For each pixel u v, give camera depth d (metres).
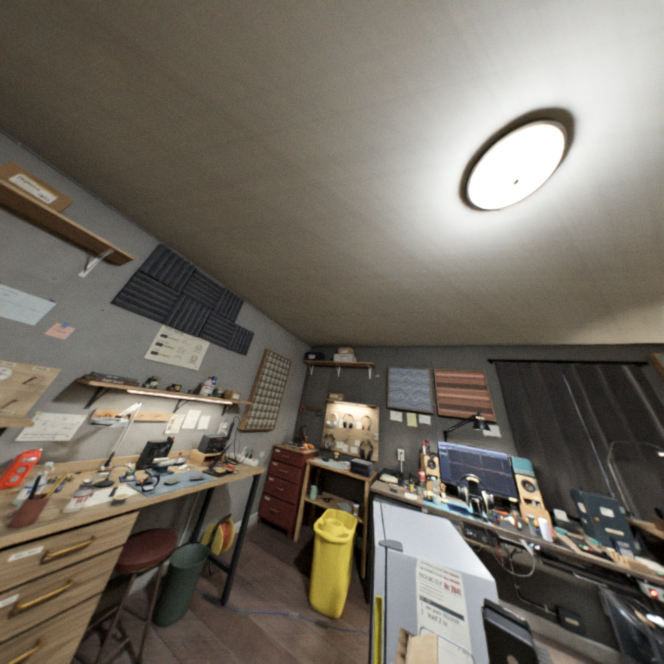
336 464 2.337
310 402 3.117
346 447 2.564
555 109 0.667
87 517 0.786
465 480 1.811
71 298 1.143
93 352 1.207
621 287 1.327
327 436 2.729
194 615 1.219
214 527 1.674
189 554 1.406
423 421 2.382
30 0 0.619
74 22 0.646
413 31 0.573
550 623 1.454
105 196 1.255
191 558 1.401
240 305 2.202
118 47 0.681
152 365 1.469
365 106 0.725
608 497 1.454
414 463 2.226
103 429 1.225
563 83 0.617
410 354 2.837
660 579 1.068
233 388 2.087
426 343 2.717
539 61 0.588
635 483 1.577
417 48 0.598
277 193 1.075
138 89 0.772
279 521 2.127
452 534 0.966
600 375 1.919
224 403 1.982
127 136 0.927
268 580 1.536
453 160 0.833
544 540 1.291
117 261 1.290
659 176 0.785
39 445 1.019
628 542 1.315
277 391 2.632
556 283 1.378
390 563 0.761
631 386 1.798
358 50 0.616
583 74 0.597
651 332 1.740
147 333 1.453
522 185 0.805
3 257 0.961
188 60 0.685
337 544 1.482
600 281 1.306
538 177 0.778
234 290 2.131
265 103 0.756
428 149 0.812
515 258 1.237
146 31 0.641
